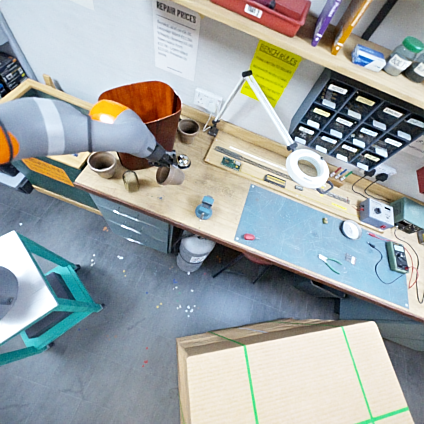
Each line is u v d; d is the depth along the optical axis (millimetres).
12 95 1284
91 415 1319
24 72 1428
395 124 863
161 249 1642
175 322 1613
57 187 1586
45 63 1348
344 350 963
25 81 1345
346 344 975
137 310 1597
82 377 1383
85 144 579
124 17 986
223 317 1691
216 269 1836
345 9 745
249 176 1208
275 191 1223
